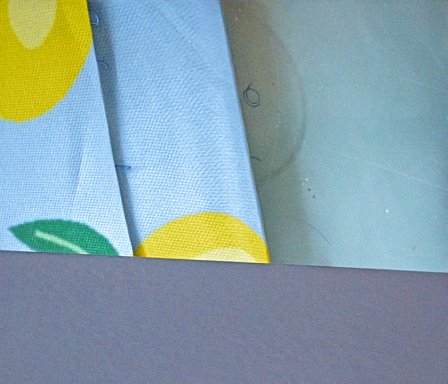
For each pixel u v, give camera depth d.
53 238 0.185
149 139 0.203
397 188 0.252
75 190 0.190
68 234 0.187
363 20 0.263
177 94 0.210
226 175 0.211
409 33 0.272
